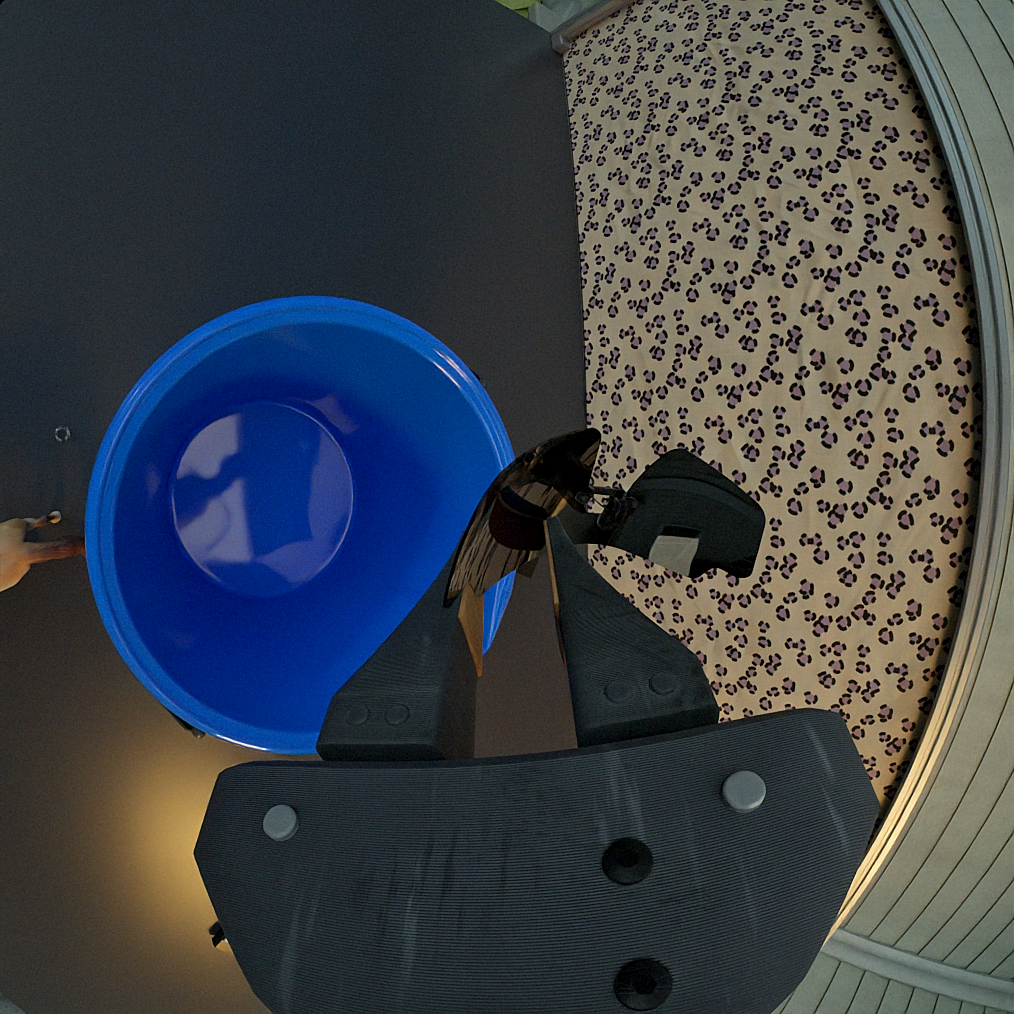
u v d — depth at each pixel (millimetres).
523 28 551
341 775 56
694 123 484
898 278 349
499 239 593
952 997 418
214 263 361
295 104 367
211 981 354
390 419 368
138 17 194
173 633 224
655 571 682
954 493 343
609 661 77
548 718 780
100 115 224
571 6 1260
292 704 258
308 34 341
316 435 461
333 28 358
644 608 706
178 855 362
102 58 193
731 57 400
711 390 569
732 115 437
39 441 271
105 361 307
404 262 505
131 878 312
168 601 250
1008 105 352
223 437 395
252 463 418
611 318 677
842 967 779
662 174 549
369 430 410
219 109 312
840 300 410
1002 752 618
